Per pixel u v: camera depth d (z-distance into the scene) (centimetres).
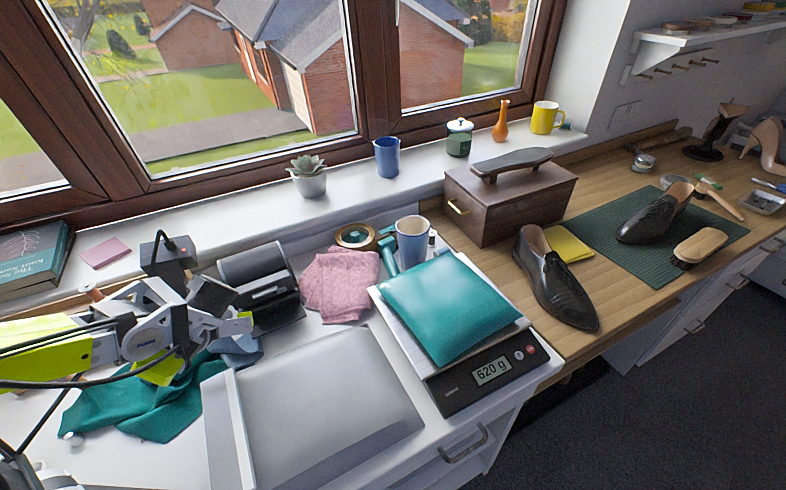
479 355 64.0
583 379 157.2
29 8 59.6
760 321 179.9
